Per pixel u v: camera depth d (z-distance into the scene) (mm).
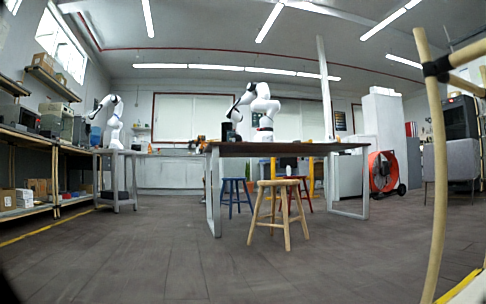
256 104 2194
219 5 3192
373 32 3623
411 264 977
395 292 747
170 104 6329
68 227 1680
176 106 6362
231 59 5423
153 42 4378
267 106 2197
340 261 1226
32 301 492
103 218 2290
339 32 4166
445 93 5948
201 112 6470
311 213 2891
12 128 1199
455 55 338
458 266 768
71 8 2585
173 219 2594
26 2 1659
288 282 1022
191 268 1202
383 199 3482
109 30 3682
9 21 1450
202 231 2092
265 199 4642
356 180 3968
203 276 1102
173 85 6314
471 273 648
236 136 2042
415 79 6174
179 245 1626
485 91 491
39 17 2065
